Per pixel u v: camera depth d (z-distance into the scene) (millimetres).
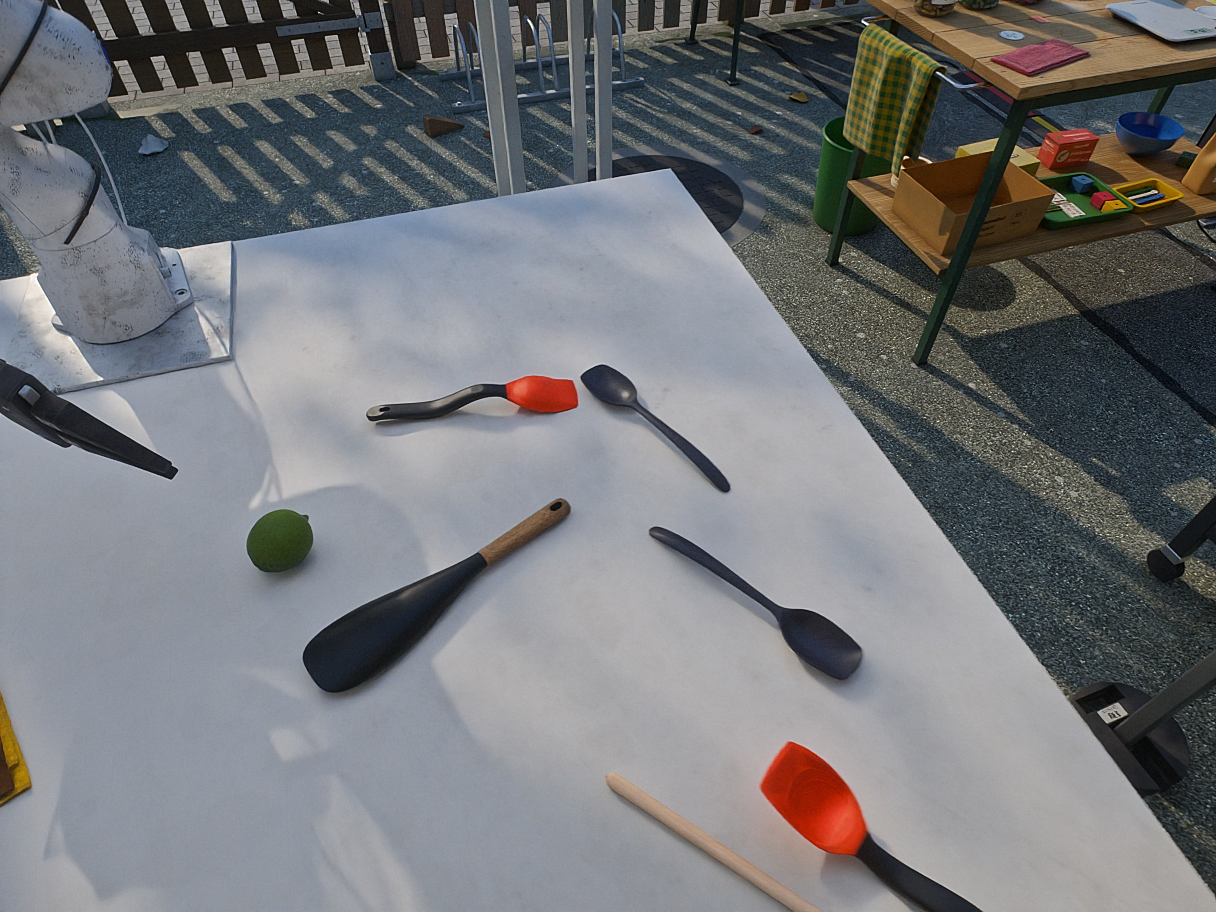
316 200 2709
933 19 1735
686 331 1084
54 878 625
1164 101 2362
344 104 3216
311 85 3342
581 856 635
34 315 1100
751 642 763
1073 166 2246
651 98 3240
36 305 1116
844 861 631
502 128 2370
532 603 793
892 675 739
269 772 681
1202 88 3280
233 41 3103
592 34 3542
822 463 919
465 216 1286
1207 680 1174
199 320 1091
